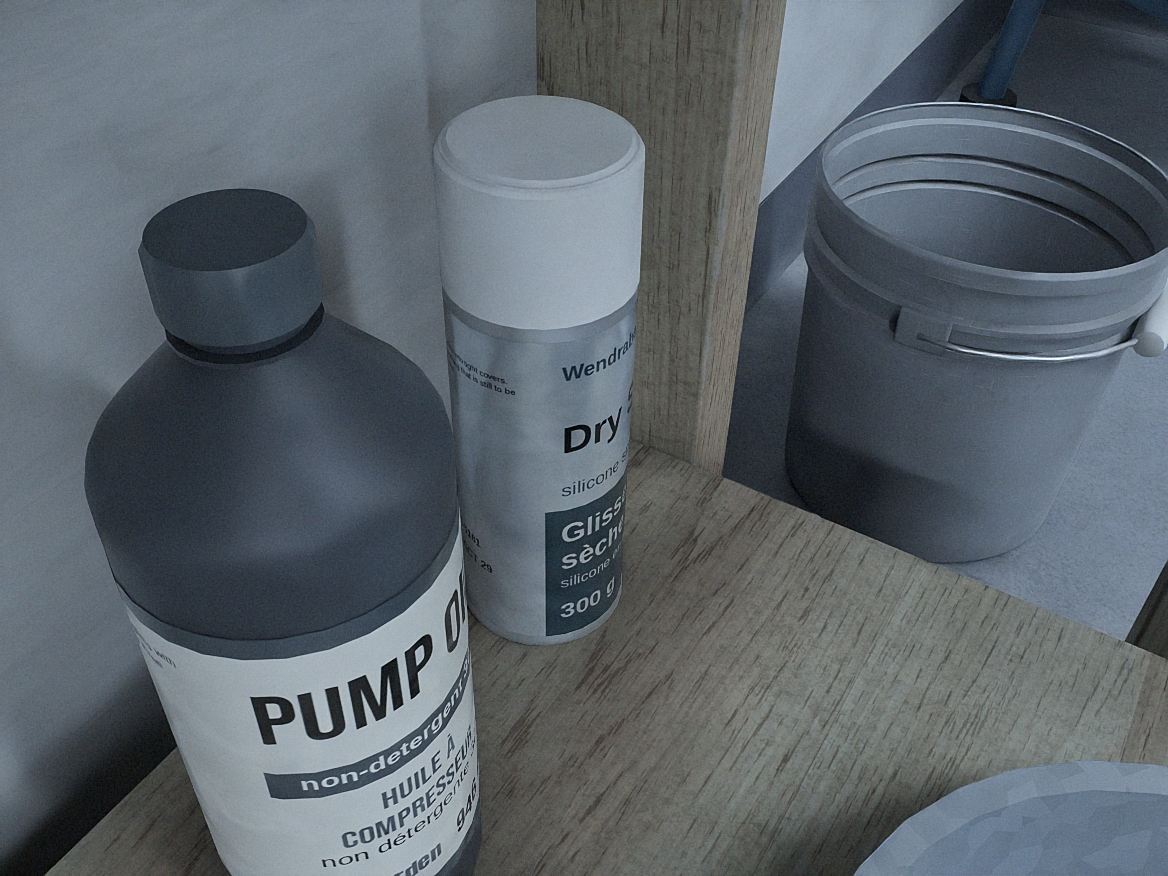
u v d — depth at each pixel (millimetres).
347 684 263
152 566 237
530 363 354
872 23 1029
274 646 248
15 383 365
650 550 485
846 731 418
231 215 230
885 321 664
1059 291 610
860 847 384
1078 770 353
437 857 336
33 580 402
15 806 435
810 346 745
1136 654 448
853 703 428
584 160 327
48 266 360
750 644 448
